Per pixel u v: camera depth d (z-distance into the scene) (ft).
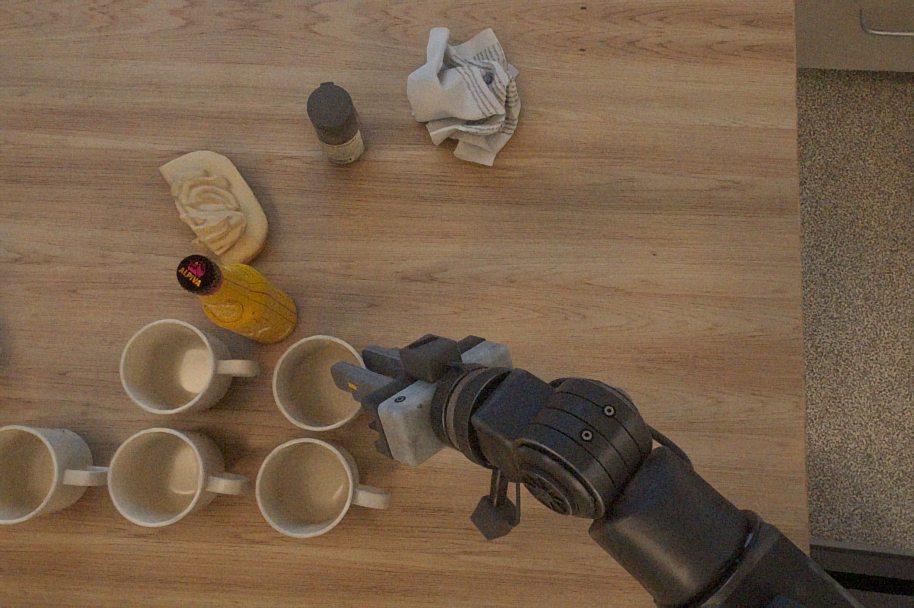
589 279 2.438
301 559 2.309
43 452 2.335
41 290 2.450
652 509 1.392
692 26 2.573
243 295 1.902
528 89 2.543
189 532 2.325
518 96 2.476
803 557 1.357
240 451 2.362
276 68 2.564
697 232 2.459
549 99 2.537
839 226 5.010
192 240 2.338
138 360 2.220
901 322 4.905
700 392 2.378
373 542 2.315
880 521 4.709
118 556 2.316
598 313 2.420
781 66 2.547
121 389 2.397
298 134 2.526
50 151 2.524
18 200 2.499
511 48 2.567
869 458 4.770
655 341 2.404
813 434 4.797
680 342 2.403
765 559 1.354
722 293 2.427
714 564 1.358
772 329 2.407
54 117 2.543
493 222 2.471
